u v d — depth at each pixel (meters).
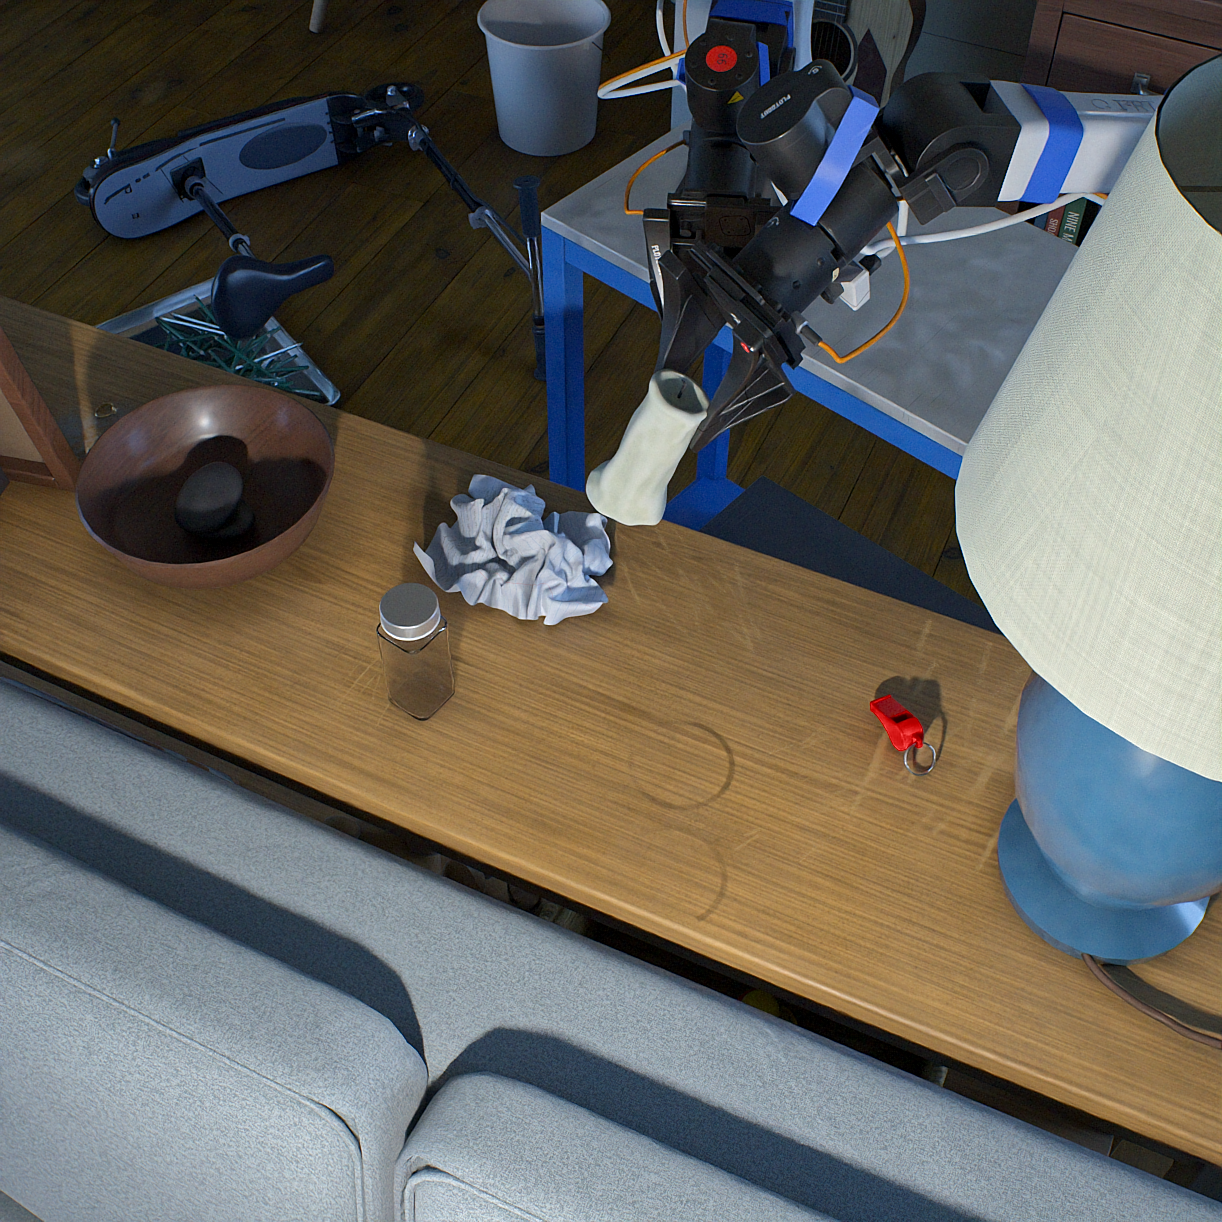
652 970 0.988
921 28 2.423
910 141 0.899
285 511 1.262
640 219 1.526
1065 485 0.688
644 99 3.248
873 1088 0.924
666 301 0.954
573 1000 0.963
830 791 1.086
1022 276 1.468
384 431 1.346
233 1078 0.895
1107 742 0.854
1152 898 0.902
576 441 1.761
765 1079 0.927
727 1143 0.899
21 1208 1.198
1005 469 0.741
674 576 1.229
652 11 3.529
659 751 1.109
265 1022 0.902
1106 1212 0.869
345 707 1.134
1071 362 0.683
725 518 1.922
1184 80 0.673
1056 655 0.713
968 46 2.604
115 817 1.054
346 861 1.033
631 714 1.132
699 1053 0.939
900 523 2.369
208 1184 0.943
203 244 2.868
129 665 1.159
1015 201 2.252
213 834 1.046
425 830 1.074
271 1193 0.917
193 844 1.040
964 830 1.063
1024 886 1.010
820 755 1.108
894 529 2.359
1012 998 0.974
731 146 1.134
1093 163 0.925
